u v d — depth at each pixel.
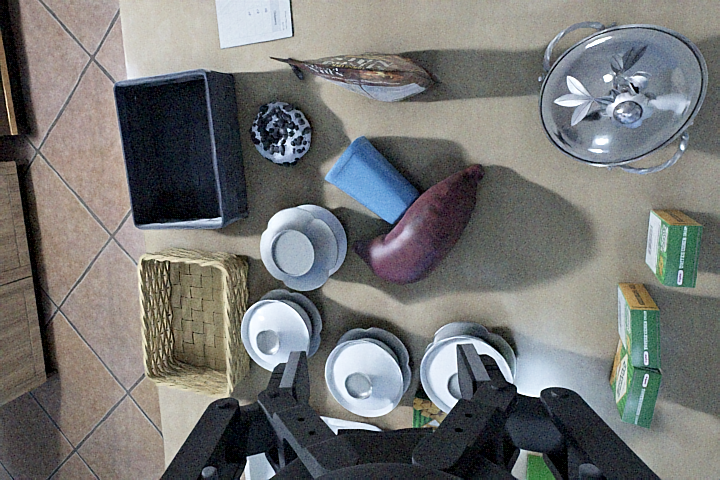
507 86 0.604
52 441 2.433
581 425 0.169
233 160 0.729
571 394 0.186
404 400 0.730
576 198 0.599
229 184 0.718
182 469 0.169
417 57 0.635
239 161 0.743
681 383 0.598
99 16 1.877
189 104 0.767
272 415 0.193
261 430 0.203
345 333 0.721
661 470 0.625
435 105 0.637
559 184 0.603
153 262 0.805
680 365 0.595
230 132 0.721
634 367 0.533
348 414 0.769
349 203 0.704
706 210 0.559
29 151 2.136
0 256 2.039
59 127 2.050
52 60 1.998
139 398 2.171
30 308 2.164
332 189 0.709
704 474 0.611
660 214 0.544
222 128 0.703
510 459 0.187
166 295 0.839
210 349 0.839
